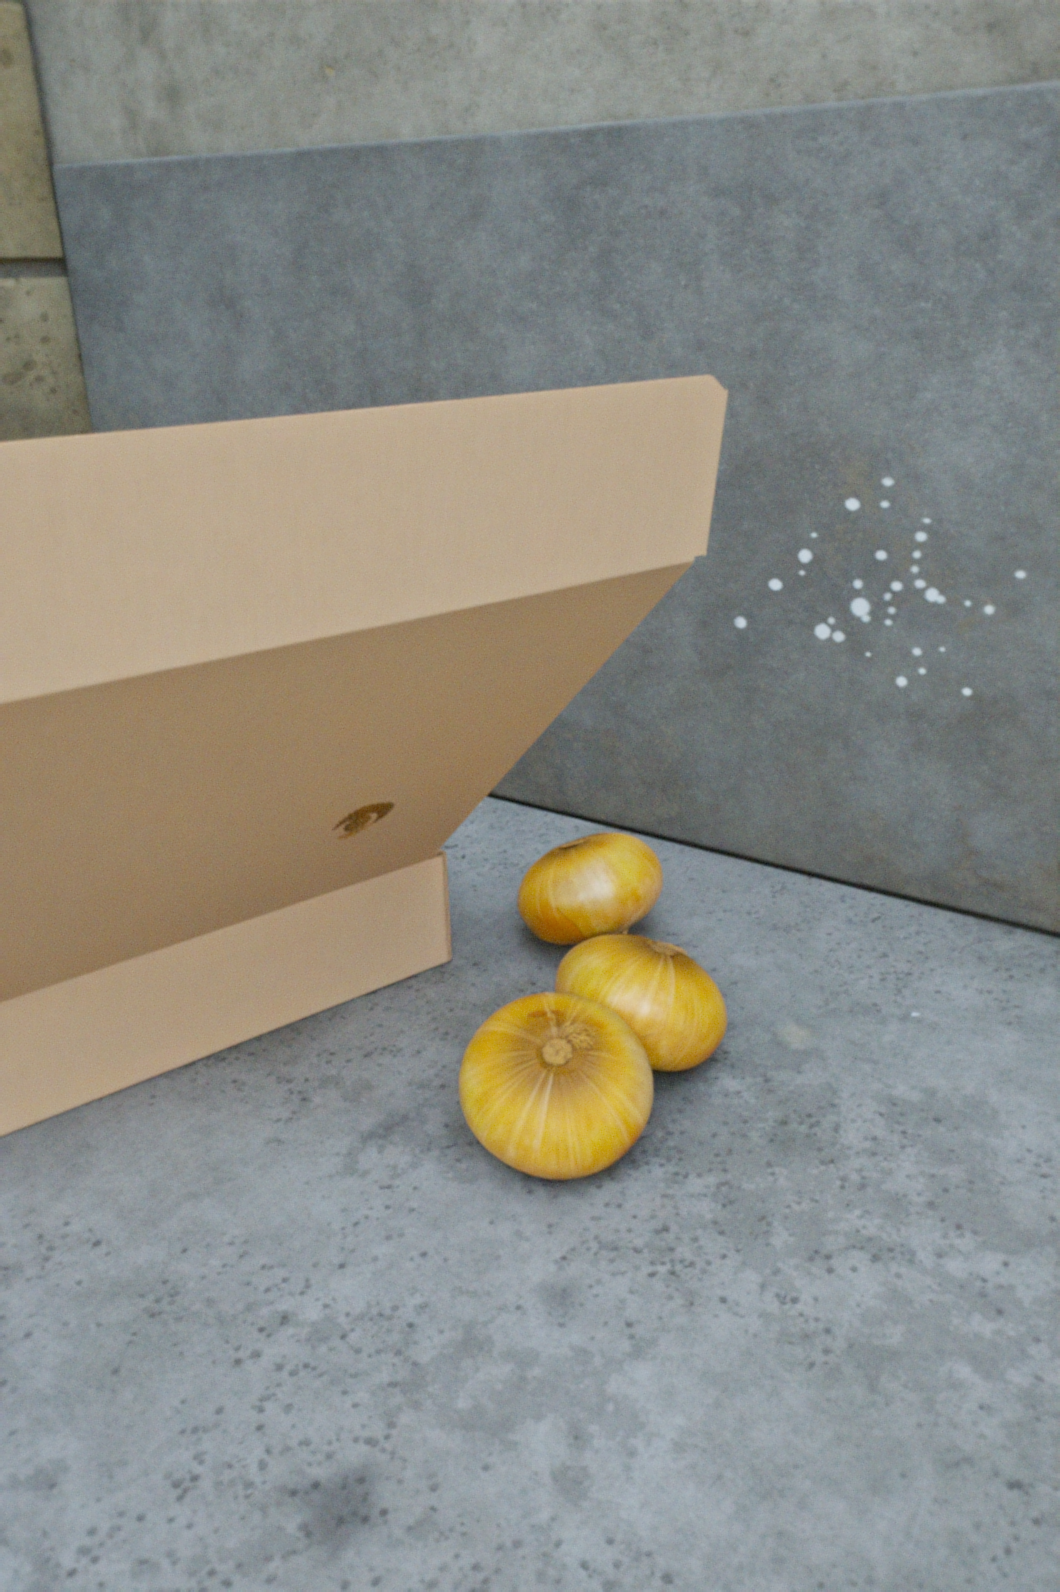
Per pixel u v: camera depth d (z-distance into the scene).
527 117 0.846
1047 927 0.822
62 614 0.372
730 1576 0.432
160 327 1.081
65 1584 0.435
